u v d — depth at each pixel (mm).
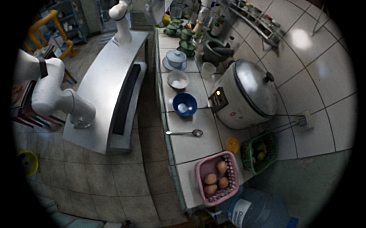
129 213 635
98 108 493
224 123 409
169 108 405
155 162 994
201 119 420
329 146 119
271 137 417
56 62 171
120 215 585
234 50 657
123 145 849
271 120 451
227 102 333
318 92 182
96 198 585
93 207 507
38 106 105
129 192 765
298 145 273
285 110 361
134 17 1519
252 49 504
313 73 191
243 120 324
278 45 327
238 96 288
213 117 438
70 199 411
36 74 100
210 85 507
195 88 475
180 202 267
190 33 566
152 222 647
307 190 152
